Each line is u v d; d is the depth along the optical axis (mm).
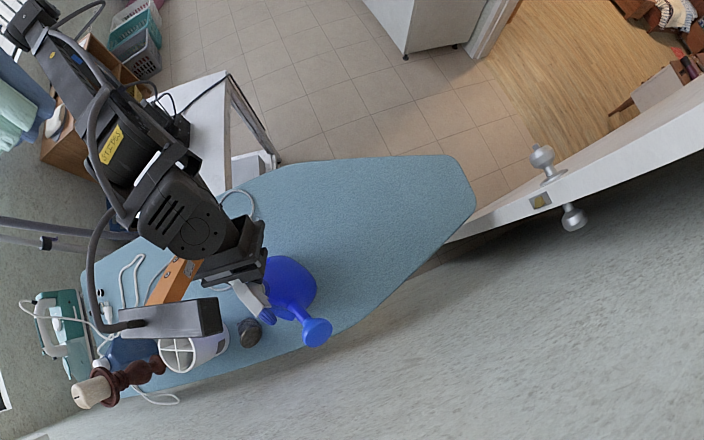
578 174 306
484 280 629
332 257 543
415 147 1491
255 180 571
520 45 1643
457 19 1277
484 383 223
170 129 628
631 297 192
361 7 1693
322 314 525
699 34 1417
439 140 1498
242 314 525
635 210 420
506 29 1671
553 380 168
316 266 540
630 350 134
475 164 1474
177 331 179
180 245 205
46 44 165
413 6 1111
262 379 551
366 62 1594
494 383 214
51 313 454
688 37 1652
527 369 205
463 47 1618
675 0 1282
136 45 1453
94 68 166
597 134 1519
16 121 437
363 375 382
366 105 1538
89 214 1069
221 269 290
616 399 106
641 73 1665
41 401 451
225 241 287
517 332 288
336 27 1655
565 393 145
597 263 327
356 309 526
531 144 1497
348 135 1506
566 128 1521
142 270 540
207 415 395
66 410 535
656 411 74
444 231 549
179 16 1750
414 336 470
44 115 588
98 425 414
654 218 313
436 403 228
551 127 1520
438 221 553
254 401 416
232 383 591
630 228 356
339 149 1492
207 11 1739
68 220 907
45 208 770
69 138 800
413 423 211
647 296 173
